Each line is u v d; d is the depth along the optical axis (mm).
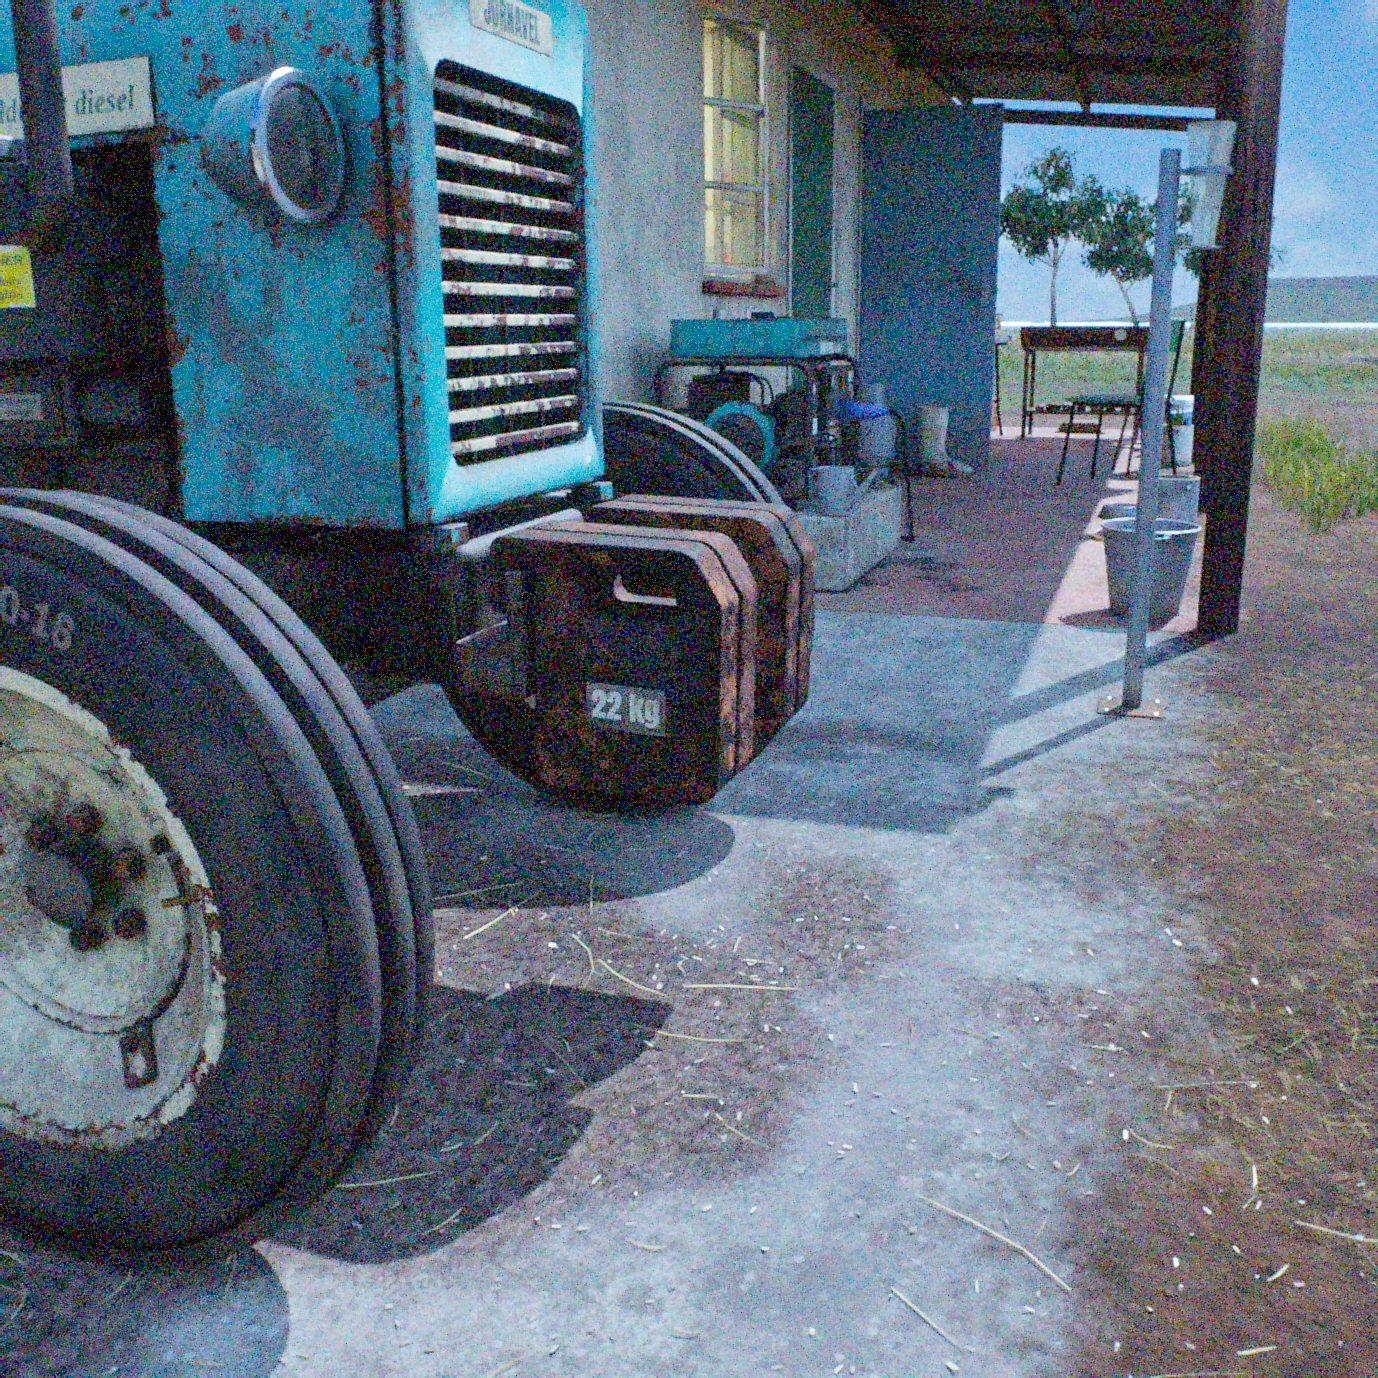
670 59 4688
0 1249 1233
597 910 1964
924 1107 1461
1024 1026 1625
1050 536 5318
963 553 4942
